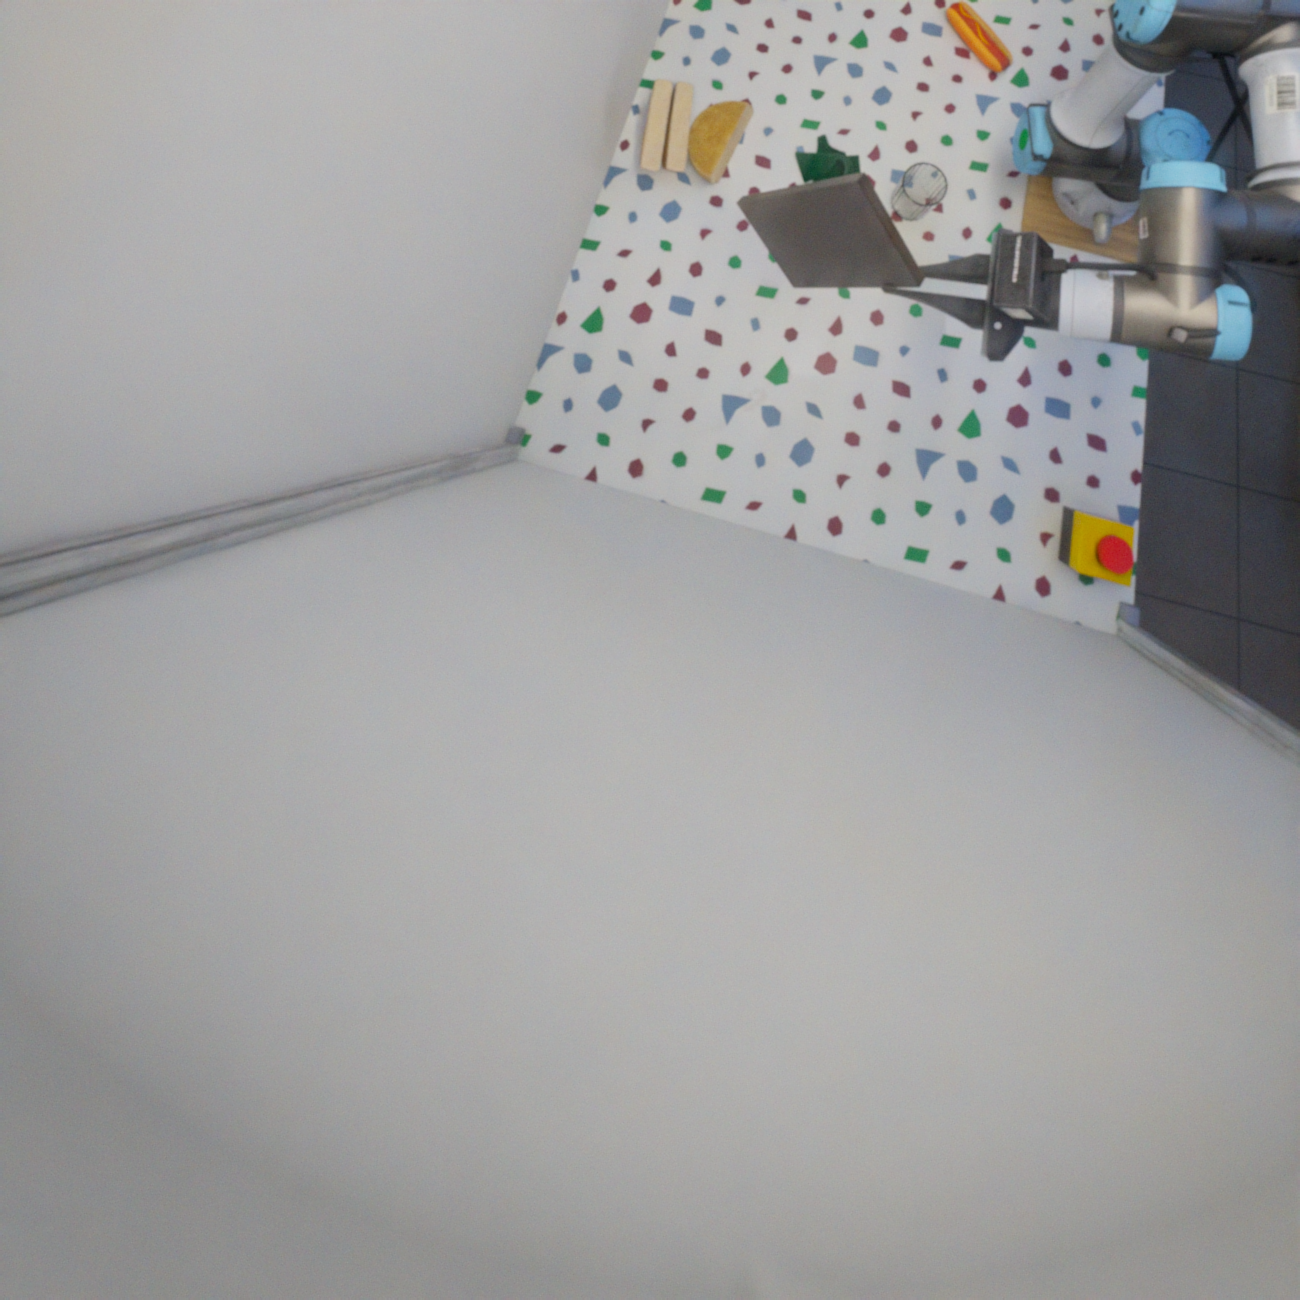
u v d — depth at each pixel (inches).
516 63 23.73
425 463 23.85
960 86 39.39
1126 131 29.56
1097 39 40.71
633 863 8.96
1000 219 36.62
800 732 13.65
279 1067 5.65
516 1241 4.99
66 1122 4.96
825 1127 6.37
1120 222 35.25
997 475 32.17
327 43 14.91
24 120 9.66
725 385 33.32
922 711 16.28
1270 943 11.03
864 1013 7.68
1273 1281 6.12
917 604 25.91
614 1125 5.91
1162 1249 6.13
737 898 8.86
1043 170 30.37
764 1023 7.23
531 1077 6.10
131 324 12.02
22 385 10.50
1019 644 24.32
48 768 7.93
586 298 34.65
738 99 38.78
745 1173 5.82
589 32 29.62
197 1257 4.49
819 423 32.81
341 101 15.78
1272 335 64.88
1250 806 16.06
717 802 10.71
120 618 11.18
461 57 20.25
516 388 31.56
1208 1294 5.88
